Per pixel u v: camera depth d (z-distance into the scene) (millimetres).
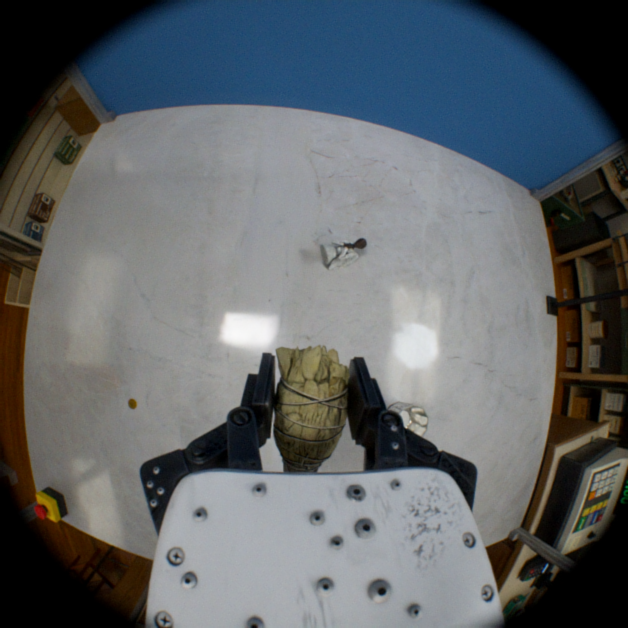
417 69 350
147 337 421
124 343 412
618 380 1007
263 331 454
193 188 465
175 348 428
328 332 470
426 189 542
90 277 412
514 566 455
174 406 415
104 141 443
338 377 126
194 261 450
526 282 562
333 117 534
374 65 365
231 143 488
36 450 333
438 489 63
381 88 427
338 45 324
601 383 1388
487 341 519
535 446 517
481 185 578
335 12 244
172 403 415
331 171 511
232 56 349
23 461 931
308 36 306
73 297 401
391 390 474
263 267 467
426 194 540
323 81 428
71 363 385
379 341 481
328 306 475
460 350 505
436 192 546
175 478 70
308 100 492
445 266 522
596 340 1471
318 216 493
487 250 549
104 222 428
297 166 501
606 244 1155
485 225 559
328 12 245
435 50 289
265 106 513
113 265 423
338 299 479
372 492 63
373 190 519
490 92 344
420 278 509
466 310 518
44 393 361
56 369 376
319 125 524
